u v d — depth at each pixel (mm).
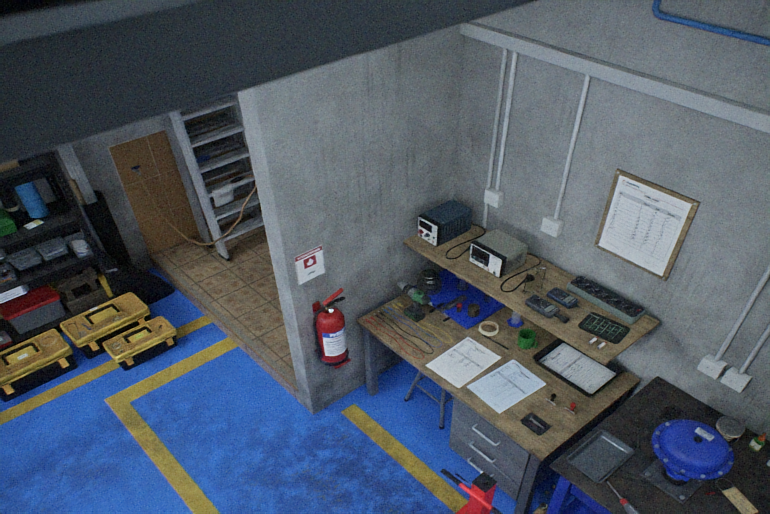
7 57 364
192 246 4923
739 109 2072
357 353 3748
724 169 2257
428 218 3184
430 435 3705
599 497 2532
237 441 3692
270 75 427
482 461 3282
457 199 3449
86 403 3922
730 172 2247
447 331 3385
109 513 3357
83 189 4158
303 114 2492
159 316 4257
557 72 2561
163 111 391
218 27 423
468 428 3206
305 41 446
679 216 2476
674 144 2349
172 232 4861
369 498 3402
